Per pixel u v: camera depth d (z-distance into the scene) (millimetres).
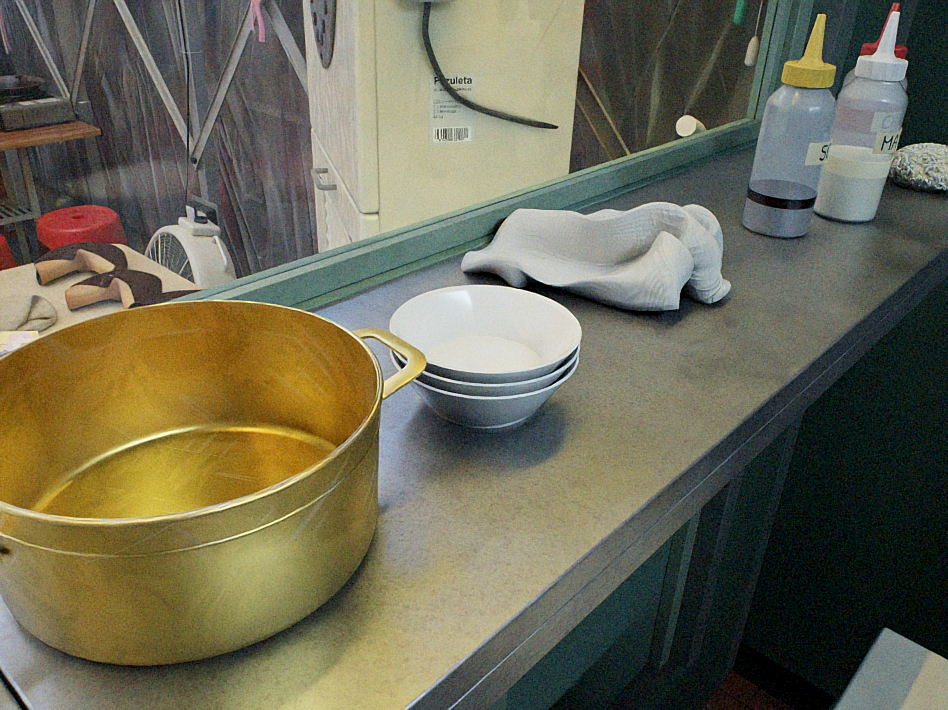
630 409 484
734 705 1857
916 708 768
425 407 478
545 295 622
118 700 297
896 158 918
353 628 331
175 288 1942
